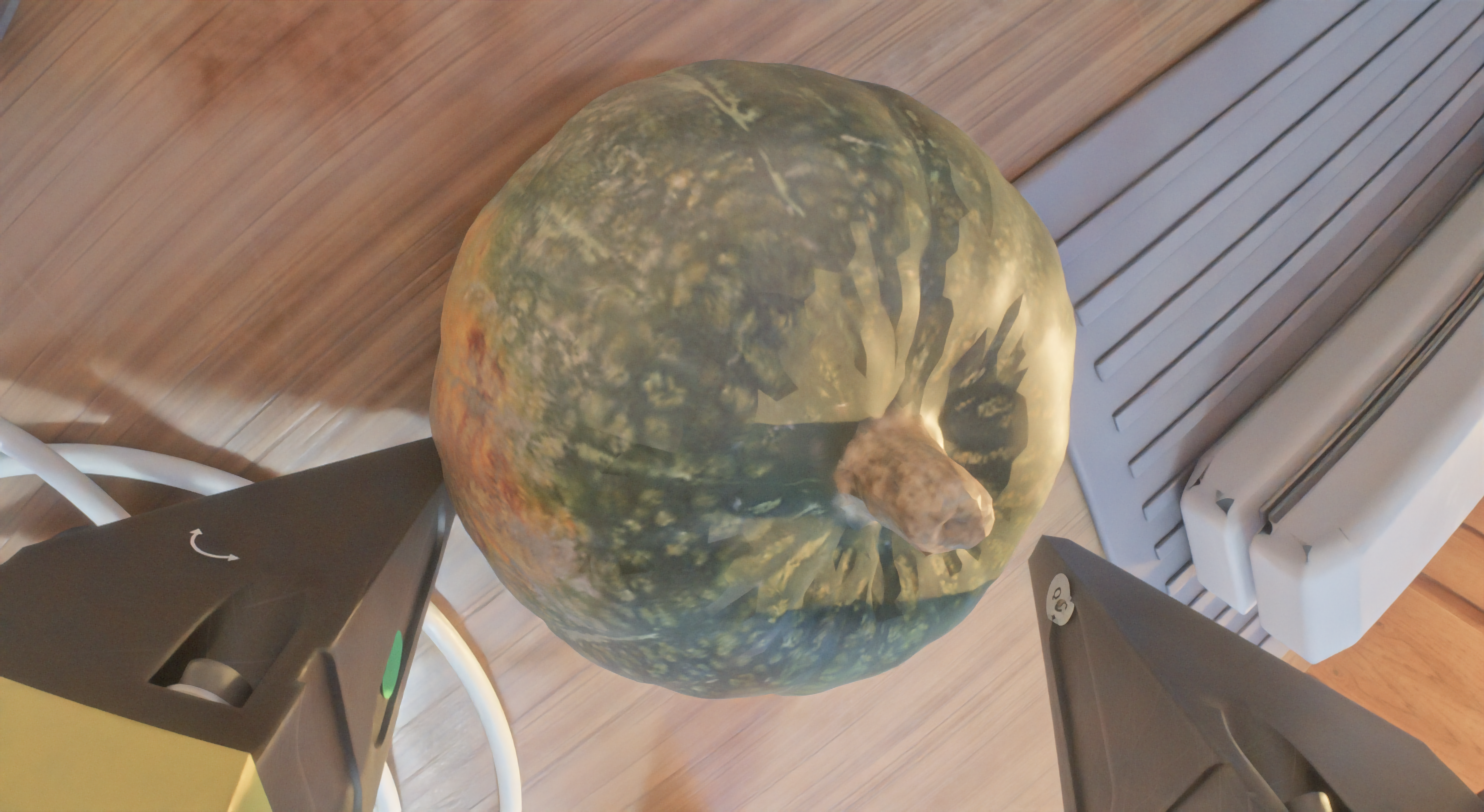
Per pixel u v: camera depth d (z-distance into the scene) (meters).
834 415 0.081
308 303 0.108
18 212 0.090
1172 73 0.137
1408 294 0.165
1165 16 0.135
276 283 0.106
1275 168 0.152
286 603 0.072
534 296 0.078
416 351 0.115
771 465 0.080
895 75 0.124
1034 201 0.136
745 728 0.158
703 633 0.086
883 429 0.083
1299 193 0.155
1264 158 0.148
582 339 0.077
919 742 0.175
